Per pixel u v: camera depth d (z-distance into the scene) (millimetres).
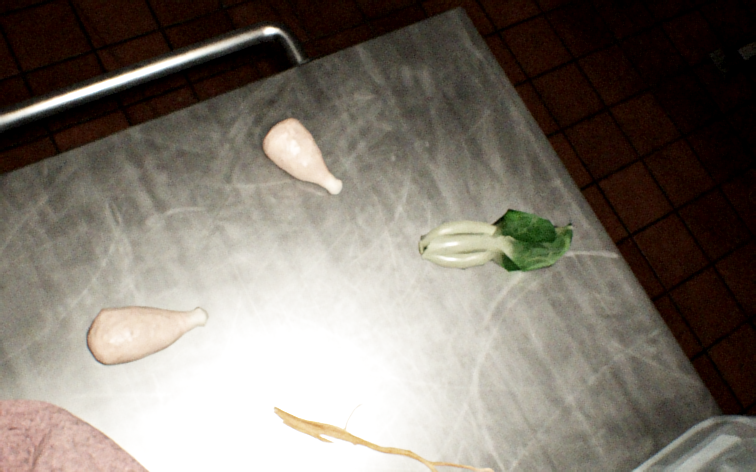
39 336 395
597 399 454
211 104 468
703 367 1482
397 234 464
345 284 444
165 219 434
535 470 429
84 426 377
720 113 1739
